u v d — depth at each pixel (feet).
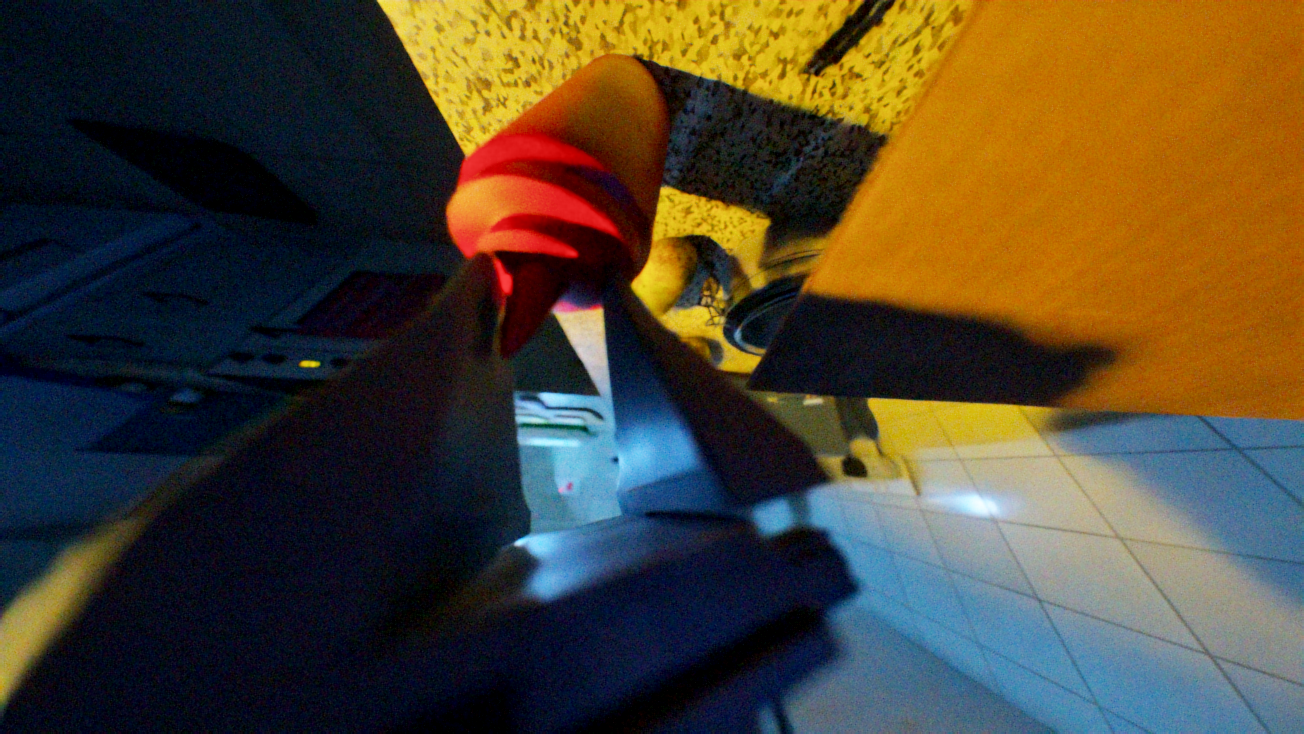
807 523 2.357
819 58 0.382
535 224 0.185
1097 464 0.877
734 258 0.695
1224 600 0.669
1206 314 0.206
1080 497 0.904
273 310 2.690
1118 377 0.270
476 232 0.209
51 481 2.666
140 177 2.979
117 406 2.958
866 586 1.698
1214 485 0.694
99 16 1.875
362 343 2.540
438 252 3.421
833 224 0.596
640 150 0.260
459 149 2.572
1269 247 0.165
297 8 1.804
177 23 1.891
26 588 2.097
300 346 2.480
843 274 0.187
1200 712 0.683
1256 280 0.183
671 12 0.363
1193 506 0.718
